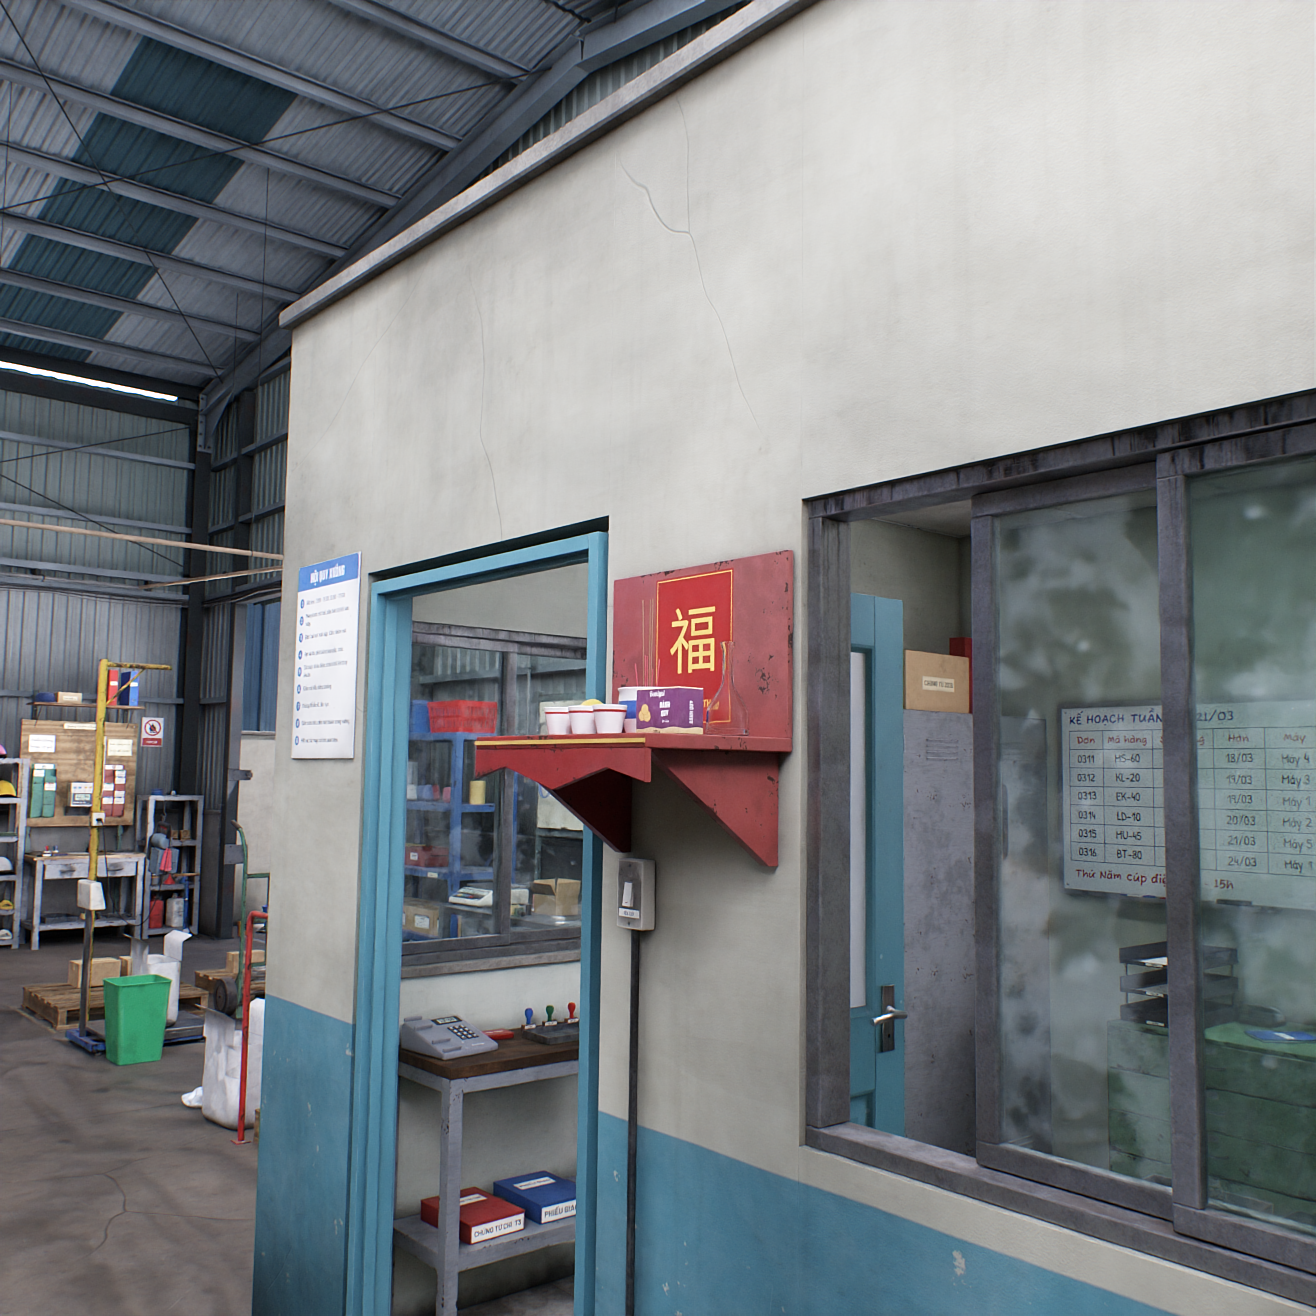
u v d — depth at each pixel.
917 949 4.362
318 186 9.301
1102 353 1.596
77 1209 4.412
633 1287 2.143
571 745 1.901
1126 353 1.570
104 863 11.027
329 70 8.066
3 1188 4.620
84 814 11.432
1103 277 1.602
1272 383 1.427
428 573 2.874
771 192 2.088
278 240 9.792
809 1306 1.859
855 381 1.915
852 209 1.945
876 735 2.932
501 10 7.662
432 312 2.953
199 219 9.624
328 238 10.007
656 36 7.233
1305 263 1.408
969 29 1.794
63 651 11.640
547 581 3.983
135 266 10.196
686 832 2.140
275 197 9.398
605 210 2.447
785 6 2.054
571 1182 3.680
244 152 8.755
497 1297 3.711
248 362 11.630
